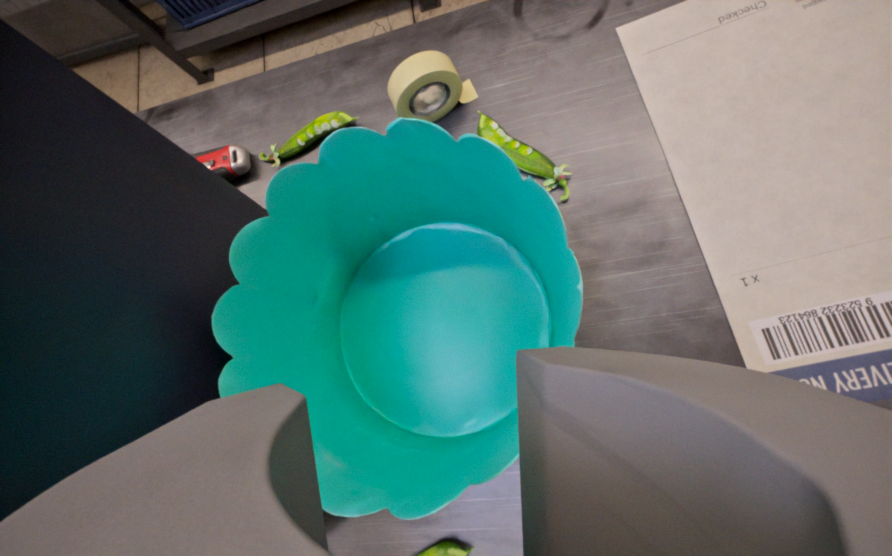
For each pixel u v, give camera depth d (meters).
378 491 0.211
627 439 0.058
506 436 0.230
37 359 0.151
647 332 0.281
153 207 0.217
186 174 0.246
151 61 1.751
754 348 0.263
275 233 0.246
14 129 0.160
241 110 0.404
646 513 0.056
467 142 0.210
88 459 0.161
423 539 0.295
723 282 0.274
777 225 0.272
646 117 0.305
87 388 0.165
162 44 1.459
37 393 0.149
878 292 0.253
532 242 0.264
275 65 1.578
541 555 0.087
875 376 0.246
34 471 0.143
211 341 0.238
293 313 0.280
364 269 0.339
